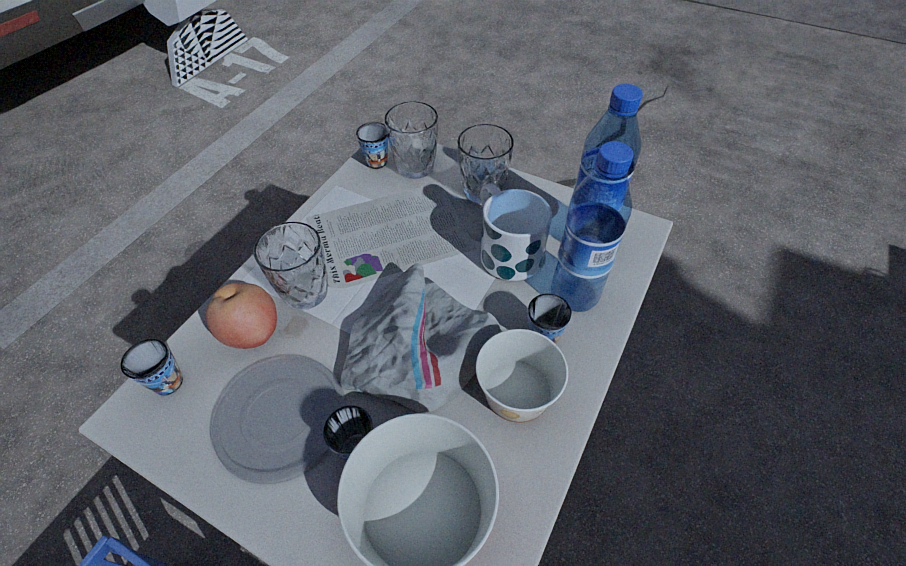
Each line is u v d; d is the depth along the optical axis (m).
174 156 1.736
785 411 1.147
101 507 1.059
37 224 1.557
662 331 1.279
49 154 1.758
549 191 0.782
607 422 1.142
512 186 0.790
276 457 0.547
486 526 0.451
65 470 1.107
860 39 2.077
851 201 1.533
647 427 1.133
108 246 1.495
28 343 1.303
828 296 1.330
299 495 0.523
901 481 1.052
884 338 1.252
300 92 1.945
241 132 1.805
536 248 0.634
